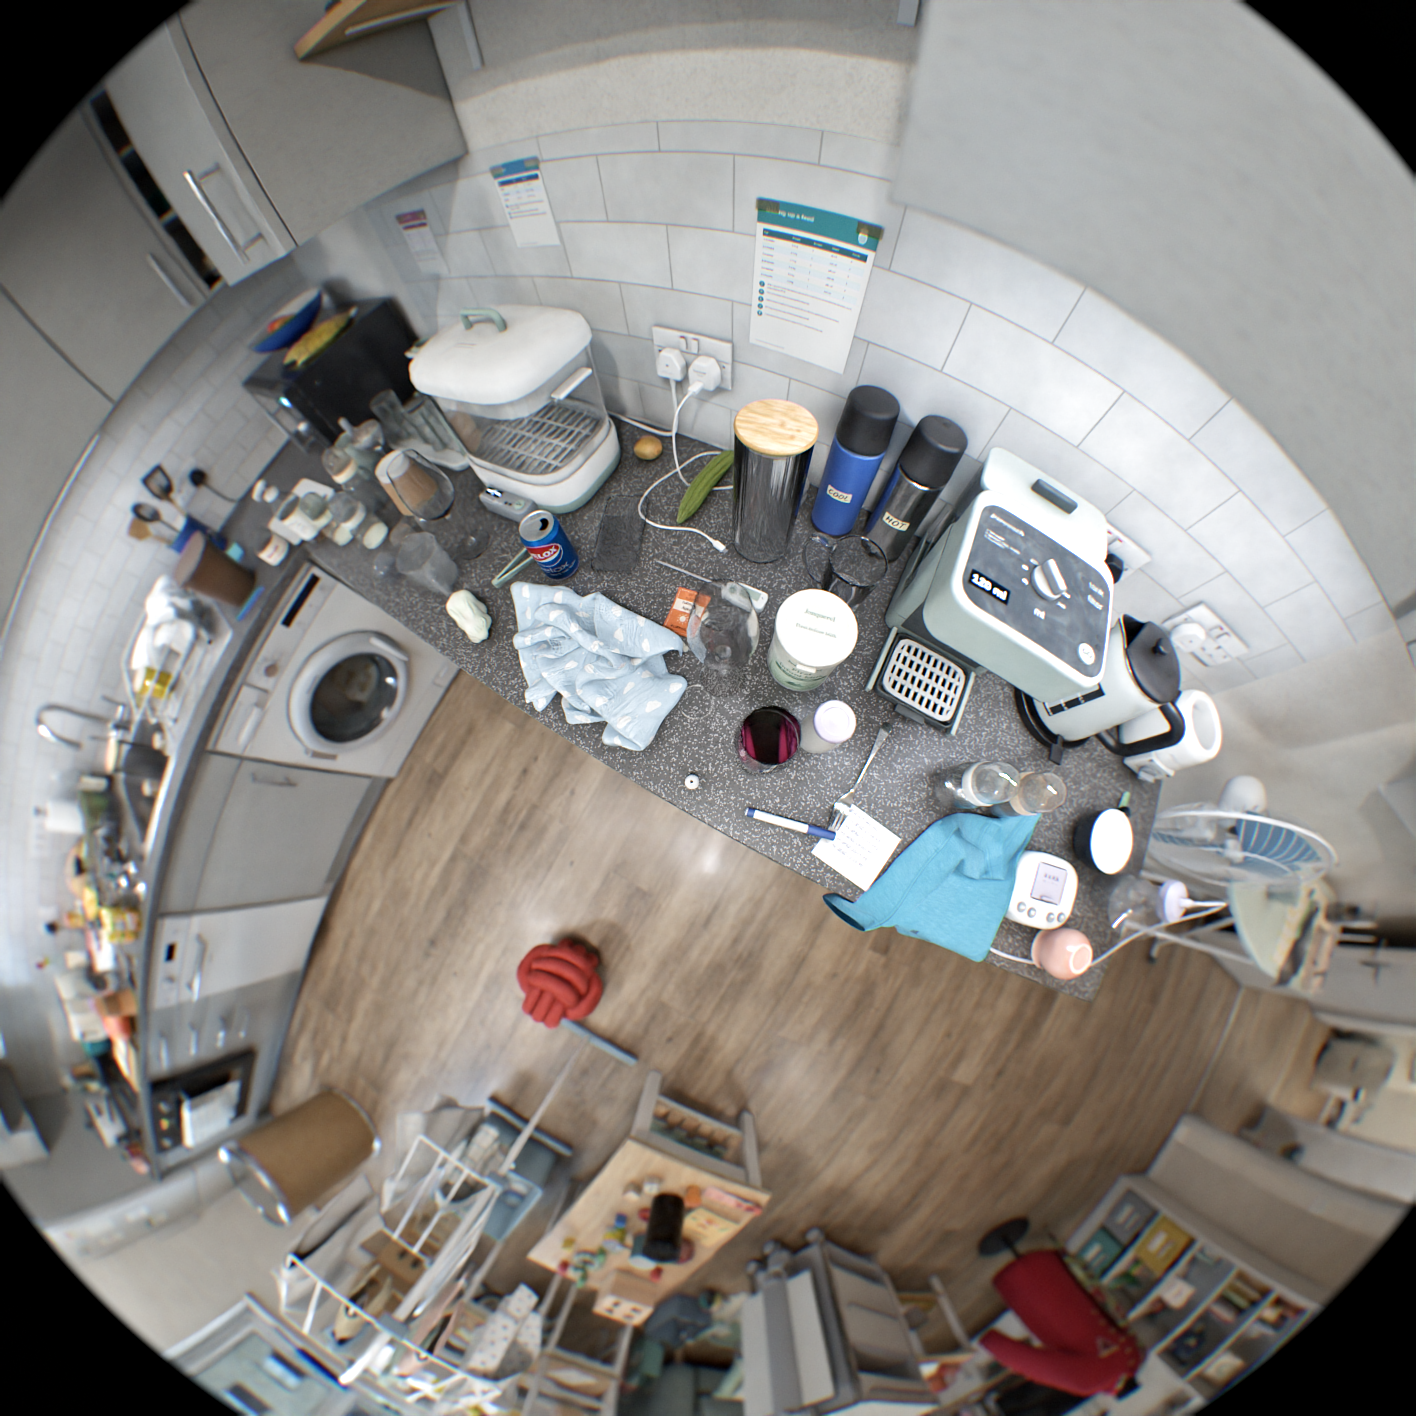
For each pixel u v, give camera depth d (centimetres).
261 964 91.6
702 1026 122.9
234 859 78.9
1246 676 40.8
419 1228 75.8
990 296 28.8
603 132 24.7
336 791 116.3
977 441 45.9
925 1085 112.3
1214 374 8.2
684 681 59.2
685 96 19.6
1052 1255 52.4
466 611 59.9
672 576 66.2
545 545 56.3
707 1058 119.3
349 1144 84.7
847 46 10.7
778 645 51.7
